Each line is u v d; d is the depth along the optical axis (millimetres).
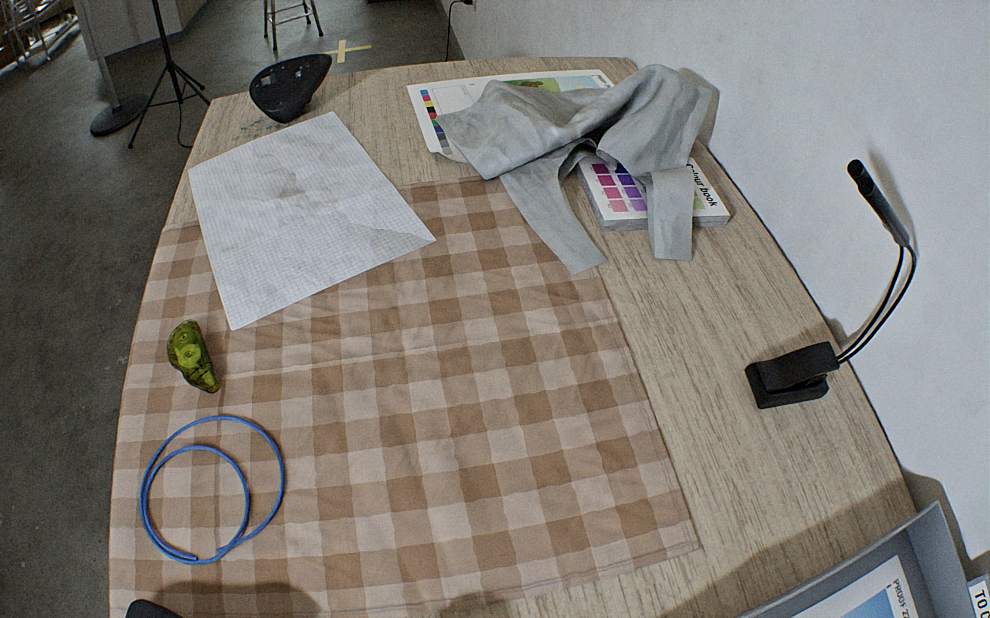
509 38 1555
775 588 315
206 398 397
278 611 299
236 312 452
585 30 974
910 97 313
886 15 306
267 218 530
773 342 455
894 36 306
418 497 360
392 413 401
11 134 2447
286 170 583
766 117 522
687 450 389
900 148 341
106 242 1742
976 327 285
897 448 383
